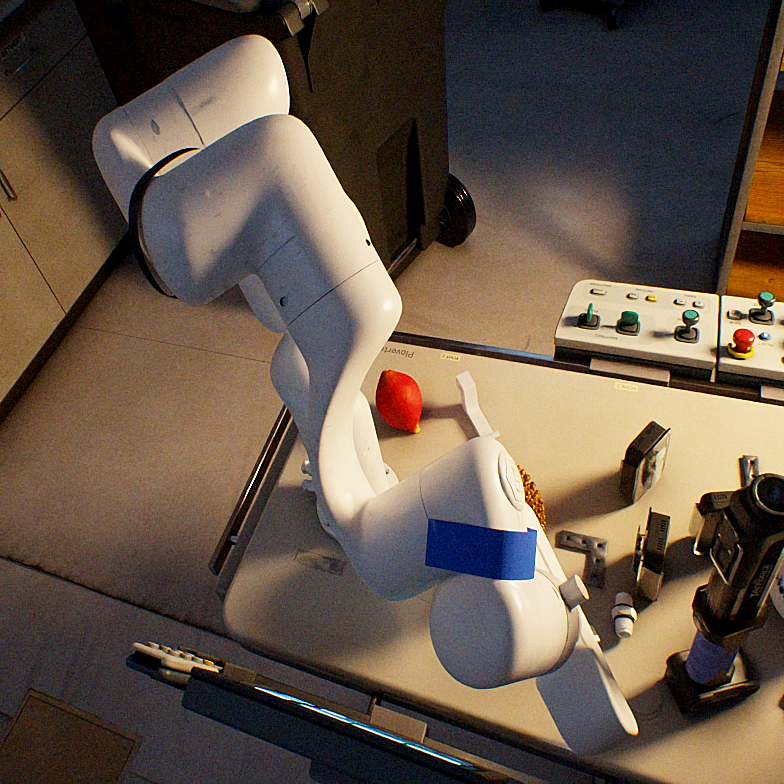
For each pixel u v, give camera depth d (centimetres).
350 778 67.1
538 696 82.6
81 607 194.7
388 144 204.3
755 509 54.4
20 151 228.5
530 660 48.4
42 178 237.9
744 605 63.4
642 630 84.9
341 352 49.4
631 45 313.6
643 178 259.0
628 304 116.0
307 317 49.7
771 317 109.2
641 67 302.0
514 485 51.1
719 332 109.2
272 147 48.7
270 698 63.8
